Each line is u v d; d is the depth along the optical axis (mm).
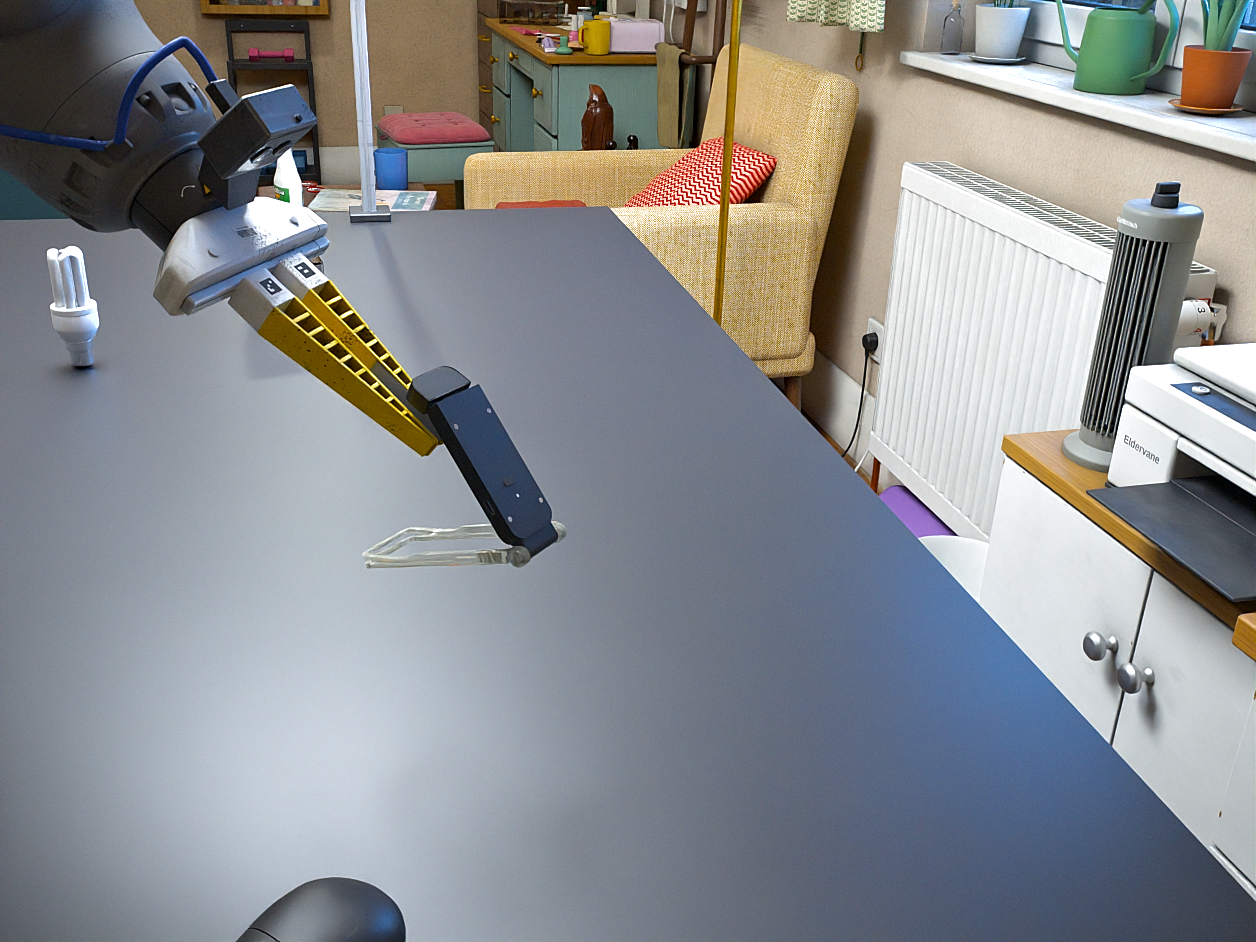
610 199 3165
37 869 614
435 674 778
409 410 669
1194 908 613
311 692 756
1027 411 1992
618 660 798
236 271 639
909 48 2523
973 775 703
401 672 779
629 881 619
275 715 734
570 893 610
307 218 691
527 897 607
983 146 2283
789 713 751
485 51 5107
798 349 2773
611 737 725
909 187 2312
